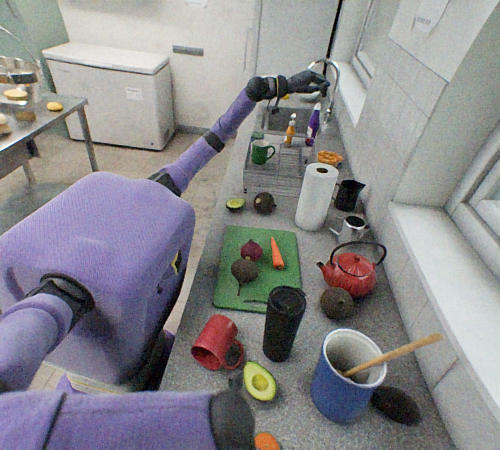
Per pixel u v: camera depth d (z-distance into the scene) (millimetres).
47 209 823
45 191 2595
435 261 909
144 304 767
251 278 973
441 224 1047
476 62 888
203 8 3383
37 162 3322
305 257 1141
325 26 2755
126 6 3468
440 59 987
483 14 861
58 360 915
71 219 810
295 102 2469
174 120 4094
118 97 3357
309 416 743
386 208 1166
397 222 1055
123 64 3169
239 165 1646
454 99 937
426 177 1076
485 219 965
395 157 1151
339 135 2021
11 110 1969
